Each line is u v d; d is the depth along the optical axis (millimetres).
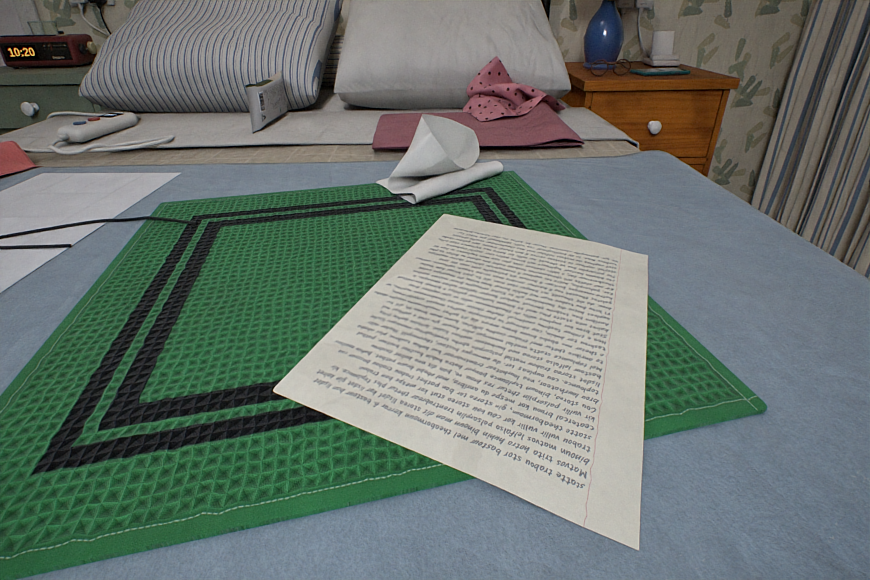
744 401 263
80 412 261
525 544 198
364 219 487
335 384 277
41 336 326
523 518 208
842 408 261
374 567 191
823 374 285
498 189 559
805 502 213
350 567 191
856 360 295
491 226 467
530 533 202
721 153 1668
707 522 206
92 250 440
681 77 1185
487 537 201
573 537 201
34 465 231
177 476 225
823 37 1396
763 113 1608
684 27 1482
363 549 197
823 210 1395
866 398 267
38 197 560
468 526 205
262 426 251
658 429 246
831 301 346
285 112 960
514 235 448
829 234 1384
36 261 420
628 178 596
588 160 662
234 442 242
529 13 1076
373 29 1016
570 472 225
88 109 1194
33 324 339
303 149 761
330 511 212
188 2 1110
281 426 251
